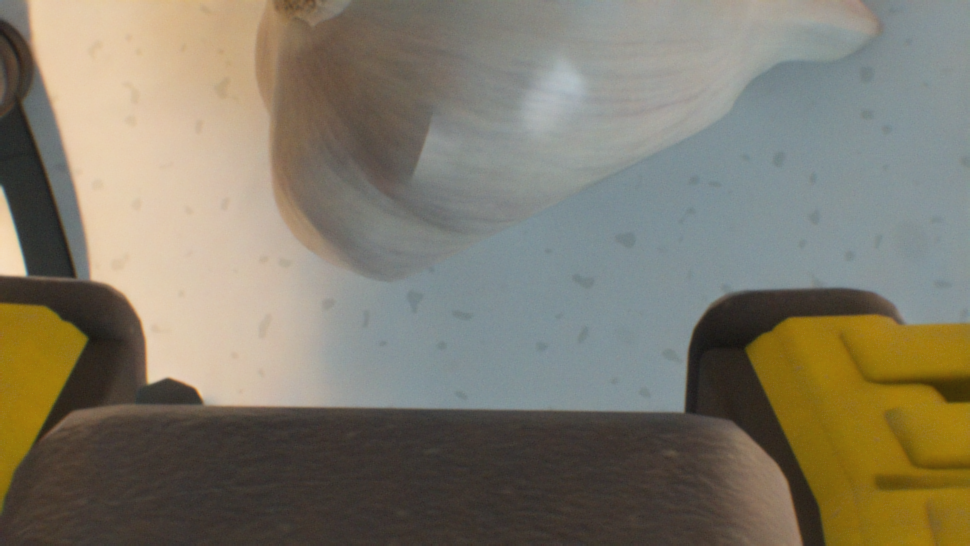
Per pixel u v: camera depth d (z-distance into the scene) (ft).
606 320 1.018
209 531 0.238
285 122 0.884
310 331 1.046
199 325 1.056
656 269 1.009
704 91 0.878
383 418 0.259
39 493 0.246
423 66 0.838
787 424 0.519
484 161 0.839
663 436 0.257
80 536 0.237
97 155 1.051
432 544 0.237
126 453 0.251
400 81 0.841
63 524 0.240
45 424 0.514
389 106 0.843
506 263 1.022
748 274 1.001
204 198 1.044
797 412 0.520
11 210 1.047
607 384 1.023
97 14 1.038
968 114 0.970
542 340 1.025
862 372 0.530
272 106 0.902
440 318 1.033
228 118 1.035
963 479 0.492
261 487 0.246
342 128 0.861
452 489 0.246
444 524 0.240
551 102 0.836
